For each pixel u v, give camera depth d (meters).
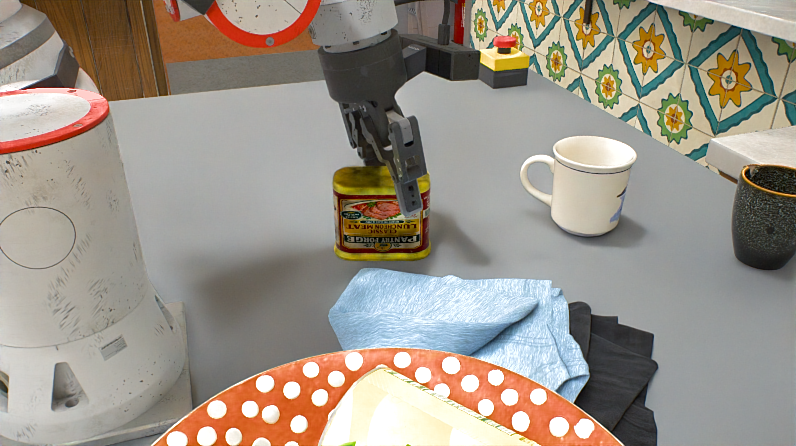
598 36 1.908
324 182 0.848
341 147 0.949
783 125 1.374
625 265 0.672
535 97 1.136
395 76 0.591
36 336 0.435
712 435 0.475
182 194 0.821
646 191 0.818
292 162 0.904
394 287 0.626
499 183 0.841
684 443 0.469
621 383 0.505
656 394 0.512
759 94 1.417
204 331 0.584
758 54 1.403
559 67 2.125
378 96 0.588
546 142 0.959
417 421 0.322
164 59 3.464
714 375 0.530
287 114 1.071
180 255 0.695
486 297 0.582
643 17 1.718
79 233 0.419
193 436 0.362
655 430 0.477
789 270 0.662
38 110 0.430
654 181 0.843
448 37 0.610
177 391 0.503
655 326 0.585
